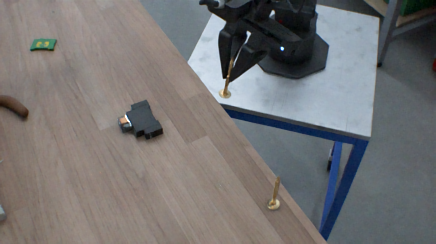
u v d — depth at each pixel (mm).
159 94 912
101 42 1018
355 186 1805
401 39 2417
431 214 1709
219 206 748
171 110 884
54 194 759
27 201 748
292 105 1084
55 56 989
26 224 719
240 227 723
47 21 1074
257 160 808
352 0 2649
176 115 876
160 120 868
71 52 997
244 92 1111
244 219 732
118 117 873
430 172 1842
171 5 2593
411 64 2284
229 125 860
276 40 657
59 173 787
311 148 1932
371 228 1679
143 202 752
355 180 1824
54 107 890
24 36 1038
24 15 1094
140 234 713
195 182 779
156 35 1032
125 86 927
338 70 1164
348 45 1230
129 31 1042
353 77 1148
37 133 846
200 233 716
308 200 1766
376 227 1681
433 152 1911
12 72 957
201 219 732
